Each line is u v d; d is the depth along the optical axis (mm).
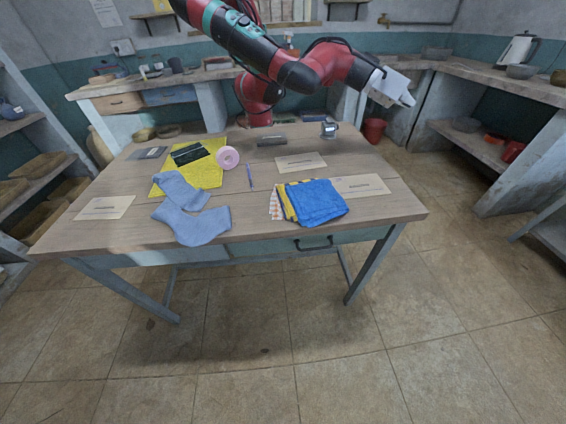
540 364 728
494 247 1157
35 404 716
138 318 974
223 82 1999
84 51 1645
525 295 934
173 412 707
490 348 790
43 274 1173
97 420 686
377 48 1891
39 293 1078
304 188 468
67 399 731
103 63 1529
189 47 1744
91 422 682
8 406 709
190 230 434
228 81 1998
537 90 895
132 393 750
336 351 841
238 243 489
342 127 792
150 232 439
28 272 1170
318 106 2283
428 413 665
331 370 791
